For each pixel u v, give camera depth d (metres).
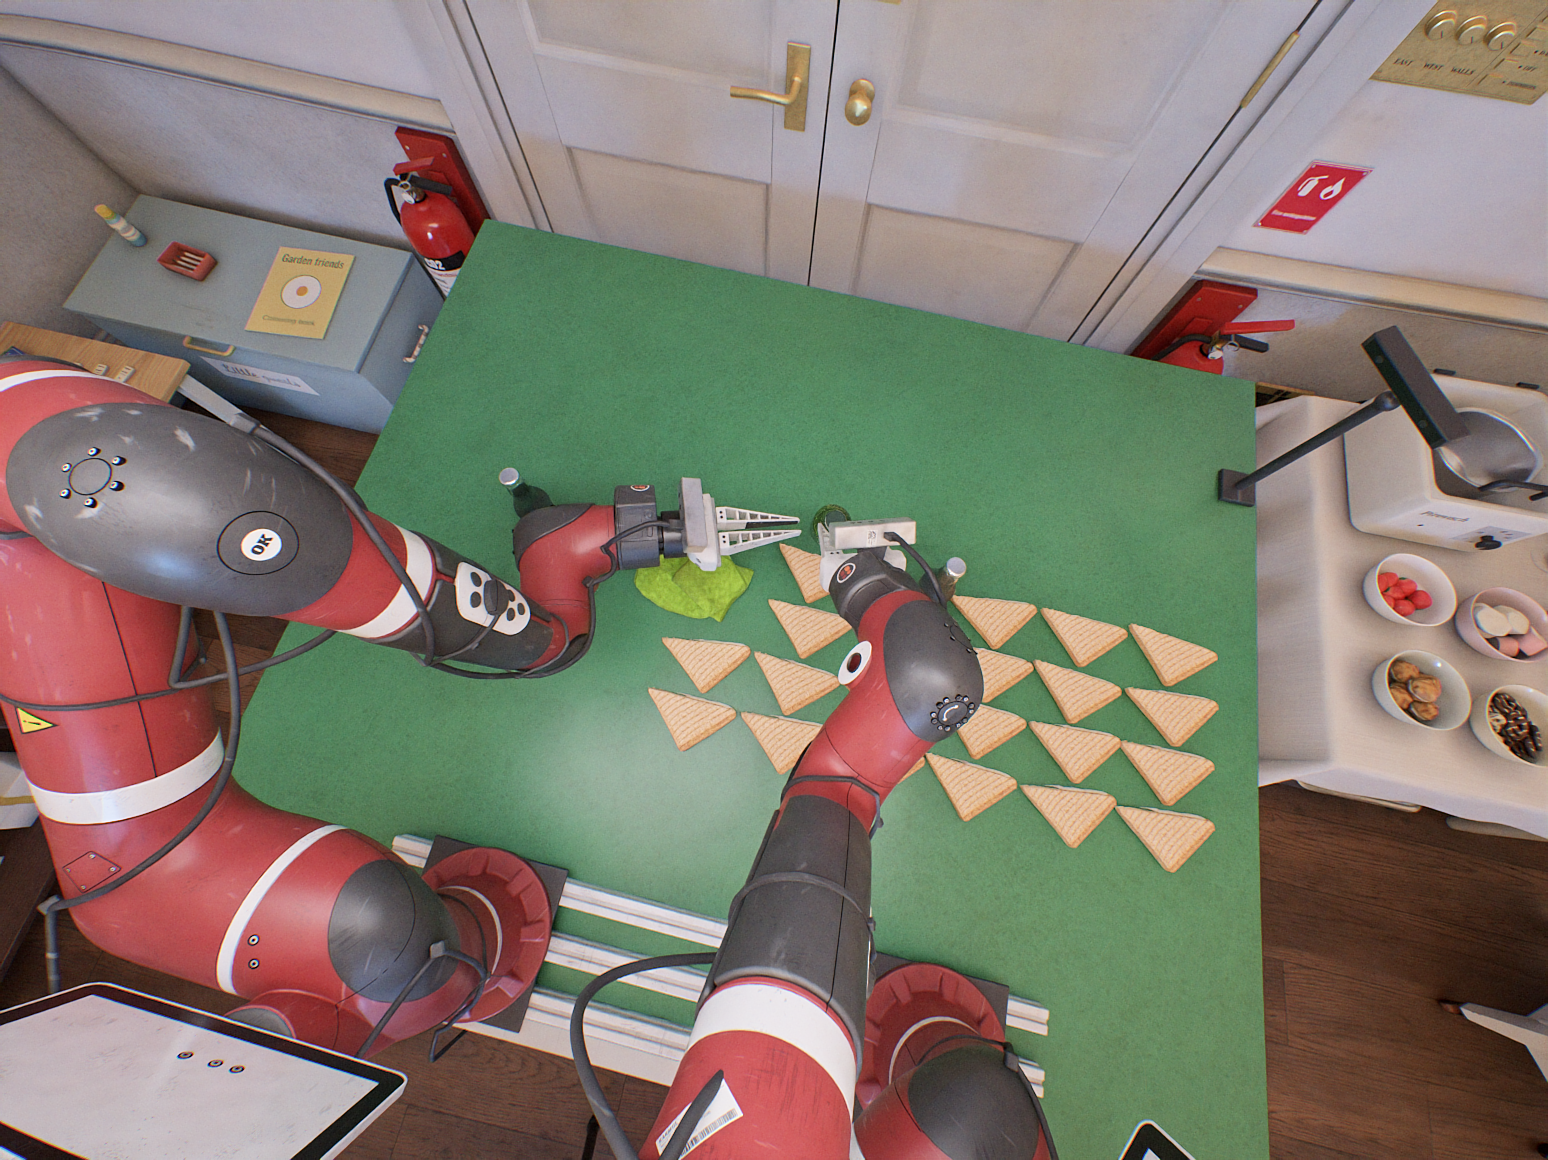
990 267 1.434
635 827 0.910
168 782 0.494
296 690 0.957
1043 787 0.928
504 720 0.951
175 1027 0.440
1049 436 1.126
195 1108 0.376
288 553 0.356
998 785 0.922
